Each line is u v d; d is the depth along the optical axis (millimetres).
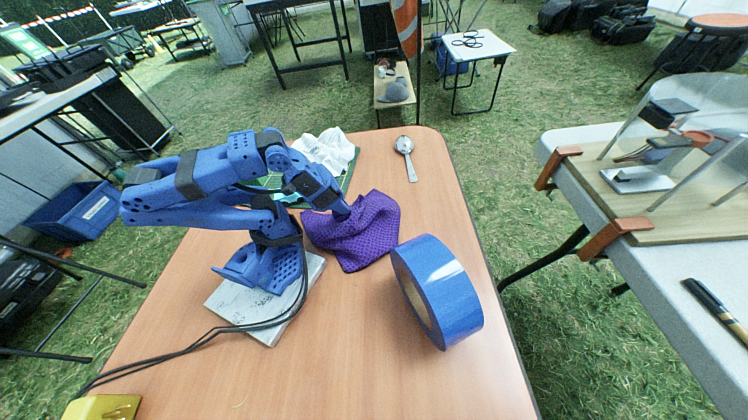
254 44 4574
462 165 1602
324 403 281
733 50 1780
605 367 835
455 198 457
